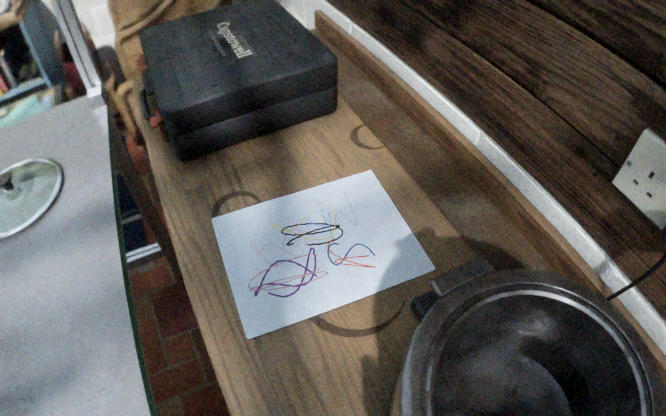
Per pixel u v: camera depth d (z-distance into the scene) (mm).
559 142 516
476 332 449
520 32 504
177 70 719
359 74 909
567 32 437
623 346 343
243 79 690
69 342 548
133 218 1791
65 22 777
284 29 811
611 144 439
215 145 734
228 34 803
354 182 695
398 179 700
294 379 488
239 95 683
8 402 480
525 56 514
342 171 712
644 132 381
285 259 598
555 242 558
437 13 642
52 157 811
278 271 585
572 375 420
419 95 773
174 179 705
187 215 653
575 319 386
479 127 667
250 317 539
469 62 622
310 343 518
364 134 775
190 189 689
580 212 522
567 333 406
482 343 466
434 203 666
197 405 1285
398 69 818
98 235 676
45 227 687
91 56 883
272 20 841
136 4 2168
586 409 394
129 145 2123
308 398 473
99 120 888
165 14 1700
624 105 404
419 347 352
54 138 854
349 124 794
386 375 490
